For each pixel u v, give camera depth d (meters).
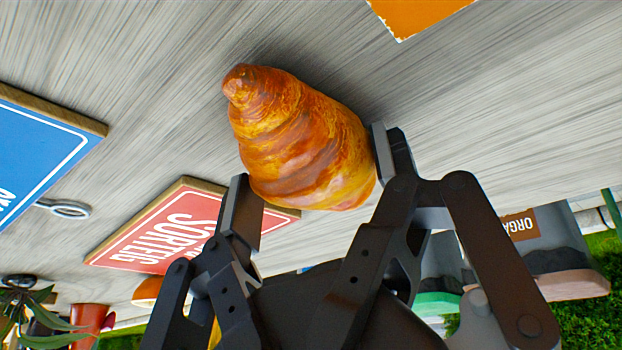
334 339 0.098
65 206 0.256
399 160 0.146
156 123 0.179
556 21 0.129
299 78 0.152
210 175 0.228
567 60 0.145
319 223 0.308
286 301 0.123
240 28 0.129
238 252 0.162
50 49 0.137
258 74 0.125
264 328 0.119
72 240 0.340
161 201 0.245
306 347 0.109
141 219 0.272
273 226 0.290
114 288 0.547
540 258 1.263
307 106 0.139
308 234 0.334
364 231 0.119
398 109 0.172
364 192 0.191
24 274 0.454
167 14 0.124
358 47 0.138
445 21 0.128
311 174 0.150
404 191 0.129
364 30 0.131
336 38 0.134
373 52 0.140
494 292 0.094
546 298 1.462
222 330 0.120
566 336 2.868
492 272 0.098
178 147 0.199
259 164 0.153
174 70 0.147
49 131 0.170
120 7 0.121
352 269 0.112
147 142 0.194
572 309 2.854
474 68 0.149
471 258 0.103
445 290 1.552
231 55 0.141
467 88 0.159
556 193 0.260
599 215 2.300
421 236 0.137
